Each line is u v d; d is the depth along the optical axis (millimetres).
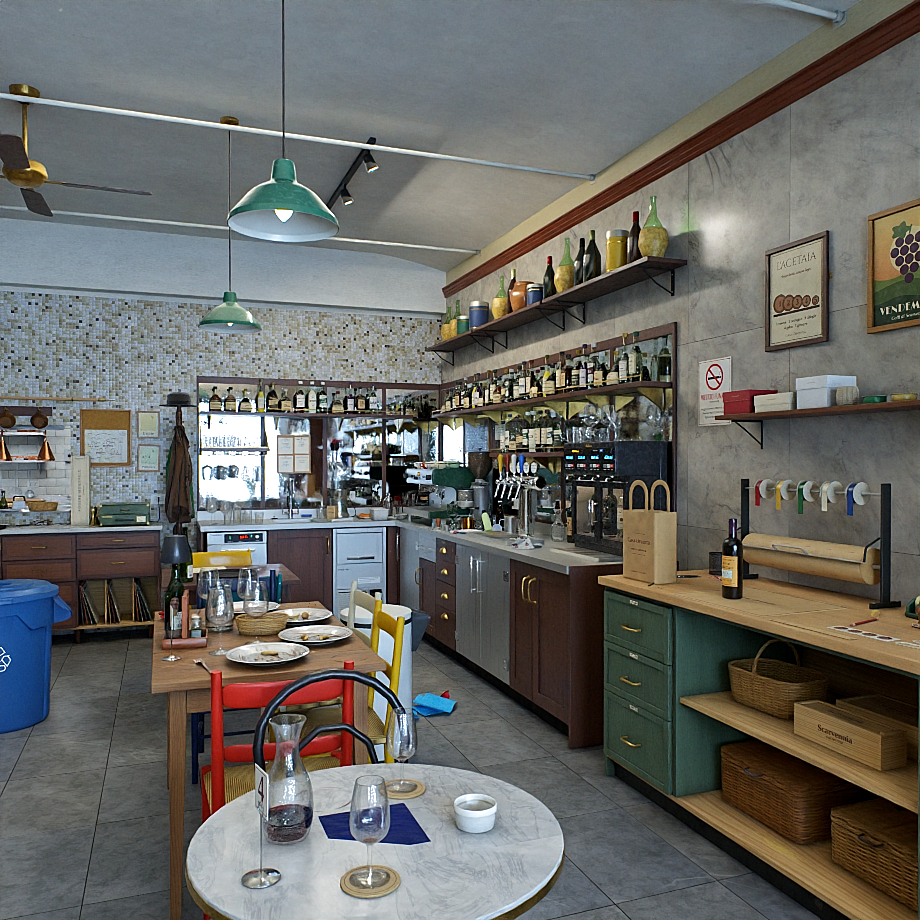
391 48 3603
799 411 3056
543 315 5451
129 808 3234
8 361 6278
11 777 3549
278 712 3015
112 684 5014
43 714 4299
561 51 3631
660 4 3238
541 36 3502
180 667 2535
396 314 7404
